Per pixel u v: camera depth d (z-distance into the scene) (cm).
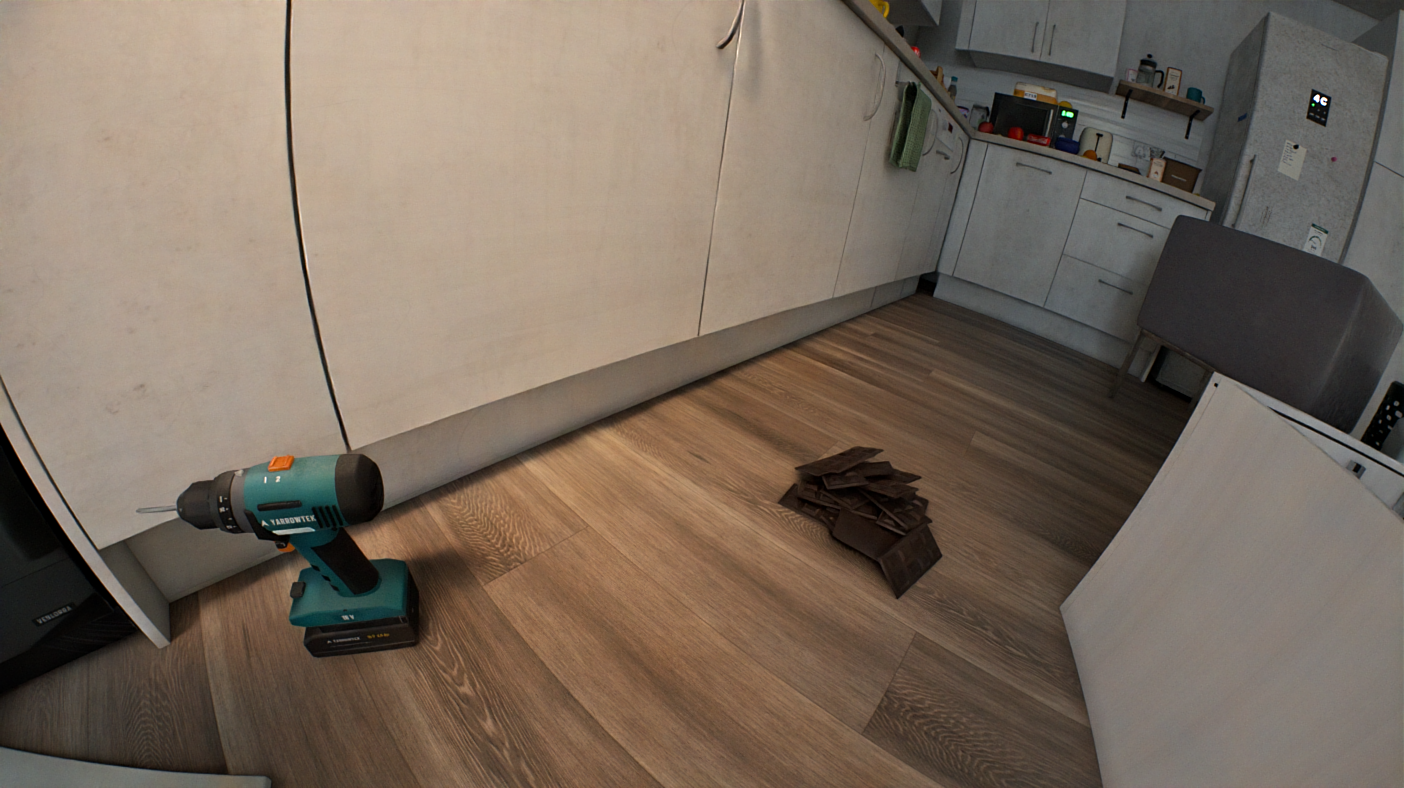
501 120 41.5
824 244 109.9
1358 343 52.8
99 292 18.8
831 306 147.3
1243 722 18.4
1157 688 29.8
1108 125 177.7
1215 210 130.7
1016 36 172.0
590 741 35.4
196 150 21.5
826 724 39.2
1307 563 18.1
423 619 42.9
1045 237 181.8
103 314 19.5
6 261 11.6
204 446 29.8
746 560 58.3
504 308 52.1
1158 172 137.5
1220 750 19.2
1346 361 55.4
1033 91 178.3
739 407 94.7
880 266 149.9
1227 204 118.2
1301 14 78.4
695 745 36.4
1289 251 66.7
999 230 195.6
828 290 123.0
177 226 22.6
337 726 30.2
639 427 83.2
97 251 17.8
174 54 16.8
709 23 54.7
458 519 56.9
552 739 34.9
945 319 191.9
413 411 47.7
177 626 31.1
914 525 62.3
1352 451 26.5
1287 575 19.7
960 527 68.2
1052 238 179.8
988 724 38.6
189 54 17.7
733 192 75.3
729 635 47.9
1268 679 17.9
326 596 34.9
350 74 28.5
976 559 61.8
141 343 22.9
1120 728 32.1
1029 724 38.1
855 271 133.3
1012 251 194.6
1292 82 77.7
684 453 77.9
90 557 21.3
